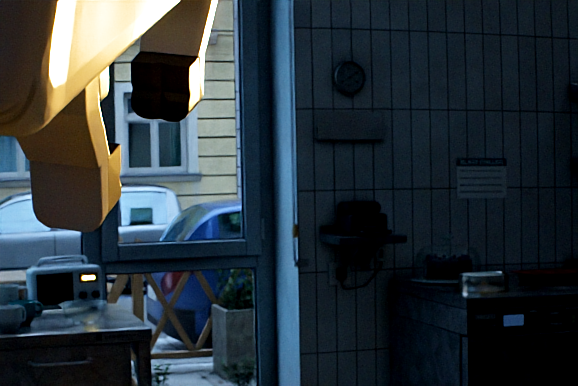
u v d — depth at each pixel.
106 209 0.272
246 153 4.470
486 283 3.853
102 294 4.403
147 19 0.250
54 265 3.994
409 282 4.237
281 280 4.497
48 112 0.204
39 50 0.190
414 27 4.290
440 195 4.397
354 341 4.370
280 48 4.335
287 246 4.392
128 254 4.390
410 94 4.318
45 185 0.268
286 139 4.326
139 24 0.245
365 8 4.229
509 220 4.490
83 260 4.384
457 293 3.842
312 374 4.339
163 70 0.325
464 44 4.354
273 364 4.624
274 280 4.585
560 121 4.504
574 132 4.527
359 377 4.393
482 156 4.427
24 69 0.190
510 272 4.517
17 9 0.184
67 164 0.262
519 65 4.427
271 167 4.527
